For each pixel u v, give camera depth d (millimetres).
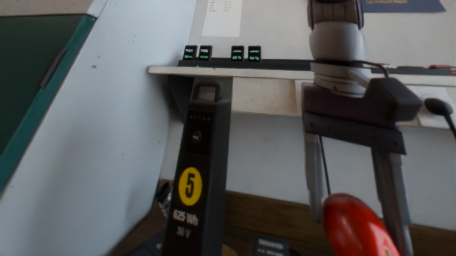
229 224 486
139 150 504
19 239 264
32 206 279
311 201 169
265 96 442
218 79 724
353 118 174
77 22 365
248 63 607
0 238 246
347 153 536
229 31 828
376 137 164
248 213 490
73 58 348
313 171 175
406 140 527
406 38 672
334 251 152
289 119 608
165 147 634
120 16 460
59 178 315
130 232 461
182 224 219
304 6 825
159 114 599
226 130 301
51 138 307
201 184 233
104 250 391
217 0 939
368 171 508
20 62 337
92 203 370
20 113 281
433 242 410
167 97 649
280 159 558
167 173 593
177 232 216
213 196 235
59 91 321
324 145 556
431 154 502
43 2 423
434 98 361
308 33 754
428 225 440
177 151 621
